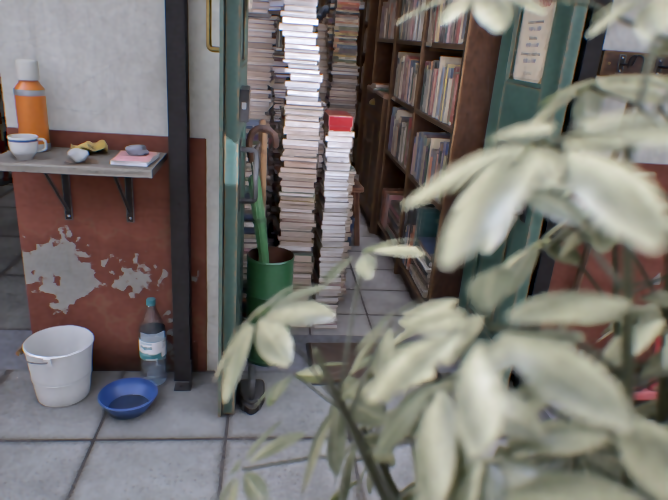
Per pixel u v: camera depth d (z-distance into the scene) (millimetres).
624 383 256
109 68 1765
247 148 1662
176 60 1711
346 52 5095
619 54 1890
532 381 178
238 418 1922
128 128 1833
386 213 3566
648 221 137
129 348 2100
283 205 2352
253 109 2475
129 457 1714
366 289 2987
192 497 1587
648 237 135
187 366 2078
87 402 1943
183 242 1912
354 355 2330
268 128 2086
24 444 1733
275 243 2844
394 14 3525
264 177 2138
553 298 203
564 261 383
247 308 2194
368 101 4081
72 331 2009
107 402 1922
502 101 2031
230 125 1589
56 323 2036
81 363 1887
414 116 2907
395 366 212
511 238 1920
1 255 3046
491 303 210
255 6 3214
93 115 1809
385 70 4104
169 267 2005
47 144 1742
